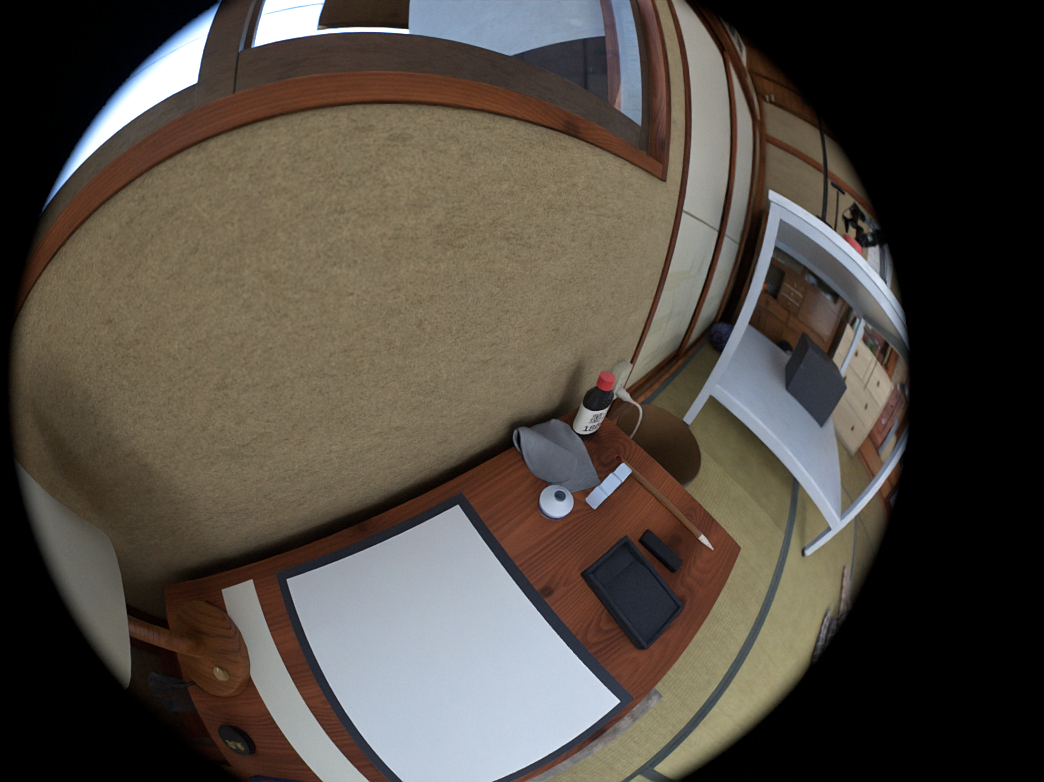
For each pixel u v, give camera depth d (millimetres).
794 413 532
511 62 126
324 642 187
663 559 242
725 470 660
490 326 275
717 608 334
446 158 154
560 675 164
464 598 242
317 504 288
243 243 120
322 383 210
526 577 260
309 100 82
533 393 400
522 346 322
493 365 313
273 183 109
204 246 104
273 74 66
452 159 156
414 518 317
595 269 313
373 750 87
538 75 142
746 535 461
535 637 203
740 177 574
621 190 253
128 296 80
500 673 174
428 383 275
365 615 220
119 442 106
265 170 101
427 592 247
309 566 256
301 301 164
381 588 247
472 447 394
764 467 625
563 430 416
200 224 95
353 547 282
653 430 573
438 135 139
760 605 262
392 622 218
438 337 248
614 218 276
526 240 234
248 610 193
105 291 63
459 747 100
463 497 340
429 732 116
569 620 215
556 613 224
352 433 258
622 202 266
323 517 308
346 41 71
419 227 179
